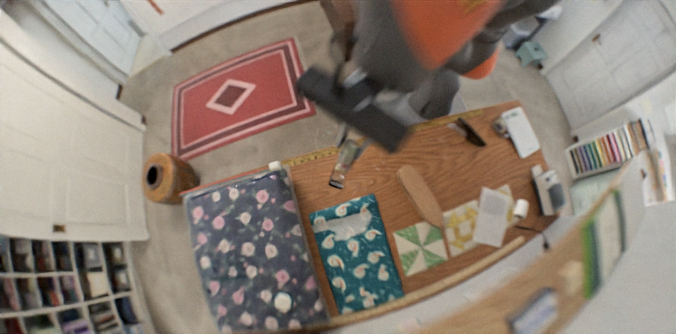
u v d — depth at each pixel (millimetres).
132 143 1525
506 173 737
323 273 655
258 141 1707
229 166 1656
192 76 1889
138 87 1894
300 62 1891
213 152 1684
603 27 828
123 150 1384
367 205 685
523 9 283
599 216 228
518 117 780
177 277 1411
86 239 753
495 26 391
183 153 1676
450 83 761
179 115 1771
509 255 663
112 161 1218
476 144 749
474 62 566
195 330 1292
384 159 746
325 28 2012
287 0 2020
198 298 1378
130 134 1505
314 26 2021
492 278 543
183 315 1321
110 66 1571
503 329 209
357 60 216
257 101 1791
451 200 712
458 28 135
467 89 1854
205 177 1631
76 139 803
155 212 1543
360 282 642
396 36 160
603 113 1241
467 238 679
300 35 1988
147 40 2122
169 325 1274
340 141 391
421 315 542
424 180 729
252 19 2078
